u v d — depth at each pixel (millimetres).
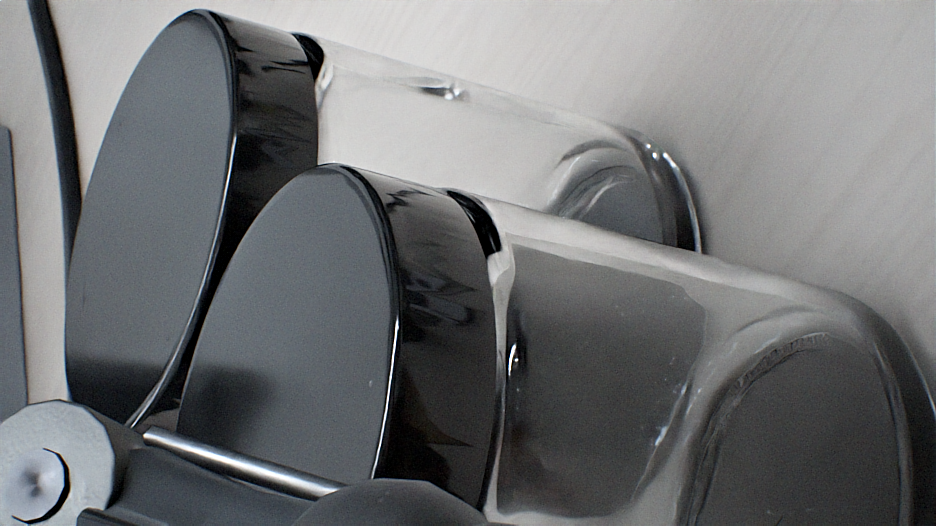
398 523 156
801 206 292
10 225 629
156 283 290
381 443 220
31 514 170
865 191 281
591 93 350
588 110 350
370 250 232
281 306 250
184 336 276
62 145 593
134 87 317
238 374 257
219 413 260
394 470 220
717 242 308
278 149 279
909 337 266
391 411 220
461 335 226
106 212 316
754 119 307
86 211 325
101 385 301
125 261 303
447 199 243
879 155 280
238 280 264
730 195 308
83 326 314
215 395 262
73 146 595
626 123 338
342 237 239
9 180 643
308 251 247
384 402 221
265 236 259
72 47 623
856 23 291
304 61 292
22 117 654
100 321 307
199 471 171
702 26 325
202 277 275
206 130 286
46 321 586
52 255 594
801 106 298
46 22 643
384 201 235
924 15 278
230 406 257
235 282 265
